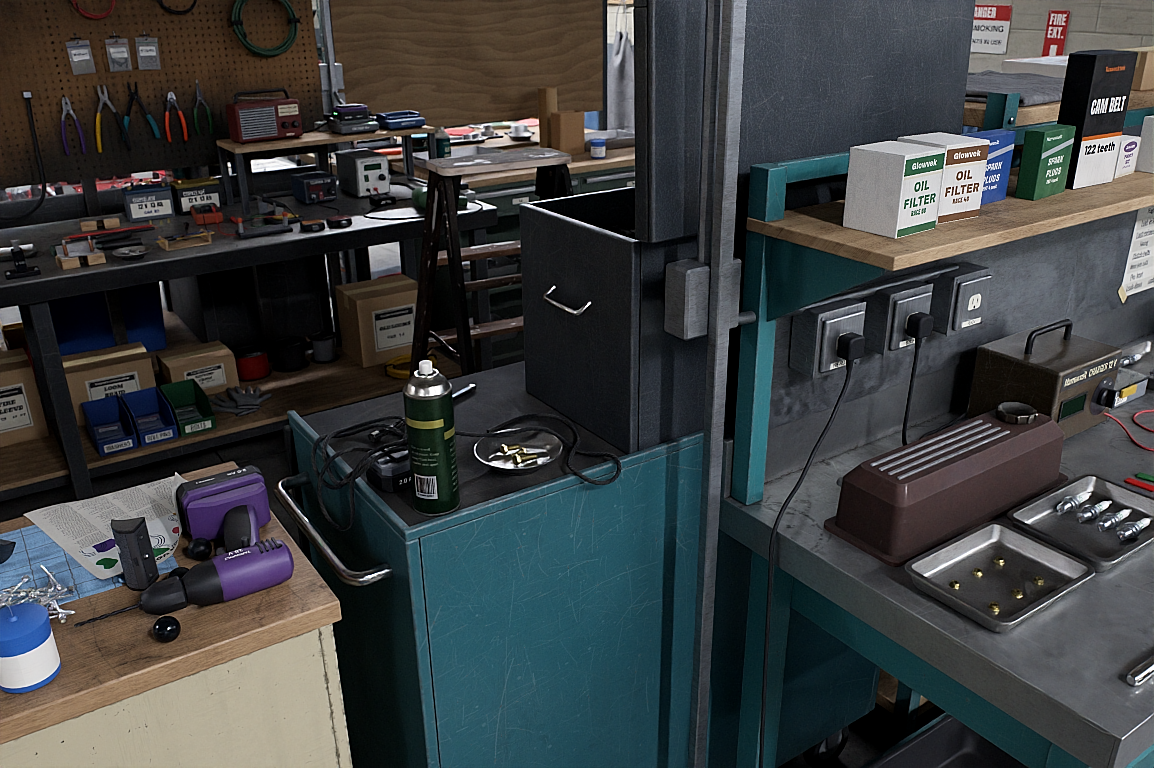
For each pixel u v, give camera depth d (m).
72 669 1.109
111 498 1.474
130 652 1.136
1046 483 1.531
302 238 3.084
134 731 1.130
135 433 3.194
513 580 1.391
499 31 4.498
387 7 4.168
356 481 1.386
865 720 2.319
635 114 1.266
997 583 1.290
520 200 4.109
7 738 1.042
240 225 3.088
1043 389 1.613
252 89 3.707
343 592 1.584
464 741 1.442
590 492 1.420
